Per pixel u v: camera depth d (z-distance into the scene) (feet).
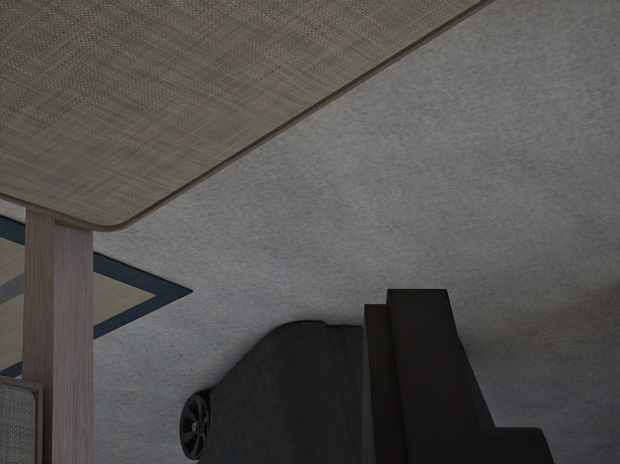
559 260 6.572
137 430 8.098
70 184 2.049
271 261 5.967
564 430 9.982
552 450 10.554
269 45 1.774
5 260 5.448
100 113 1.864
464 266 6.430
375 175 5.317
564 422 9.745
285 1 1.682
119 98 1.835
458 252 6.246
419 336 0.276
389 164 5.245
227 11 1.682
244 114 1.938
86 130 1.900
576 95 4.965
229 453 6.944
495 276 6.632
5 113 1.824
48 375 2.079
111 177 2.051
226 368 7.273
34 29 1.652
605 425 10.054
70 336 2.135
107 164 2.008
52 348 2.094
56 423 2.037
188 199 5.236
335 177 5.273
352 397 6.572
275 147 4.950
